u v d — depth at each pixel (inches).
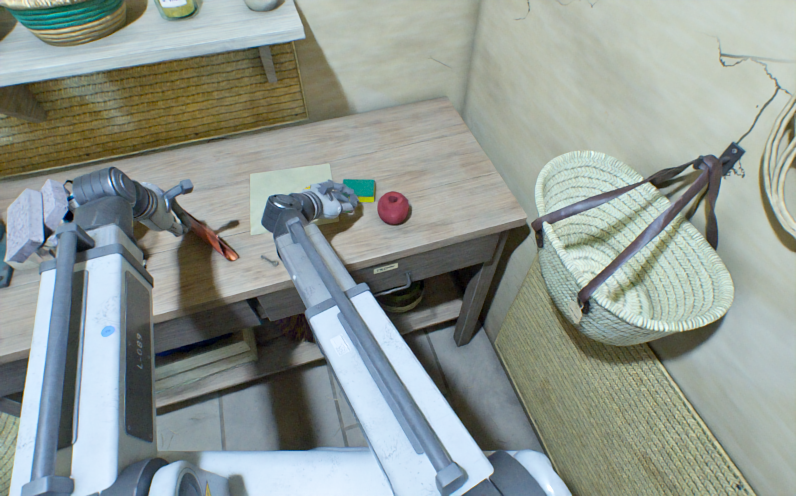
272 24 29.81
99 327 16.76
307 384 60.91
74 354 15.98
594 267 31.43
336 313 19.89
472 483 13.89
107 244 19.49
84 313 17.01
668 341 29.29
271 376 61.61
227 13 30.80
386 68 44.82
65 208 27.00
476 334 65.59
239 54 38.72
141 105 39.58
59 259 17.28
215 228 37.88
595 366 38.38
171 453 20.58
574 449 46.48
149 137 42.35
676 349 28.77
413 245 36.73
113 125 40.24
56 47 27.92
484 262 44.86
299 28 29.59
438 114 47.88
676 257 26.01
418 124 46.80
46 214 26.81
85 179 22.16
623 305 29.47
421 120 47.23
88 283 17.94
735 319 23.94
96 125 39.74
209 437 56.63
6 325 32.16
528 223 44.00
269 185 41.03
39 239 25.93
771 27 18.65
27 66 26.54
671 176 24.49
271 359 55.82
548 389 48.93
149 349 18.94
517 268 49.18
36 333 16.59
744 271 22.70
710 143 22.72
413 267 39.72
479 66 45.60
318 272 20.65
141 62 28.12
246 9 31.18
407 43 43.31
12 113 32.95
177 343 37.24
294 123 46.61
